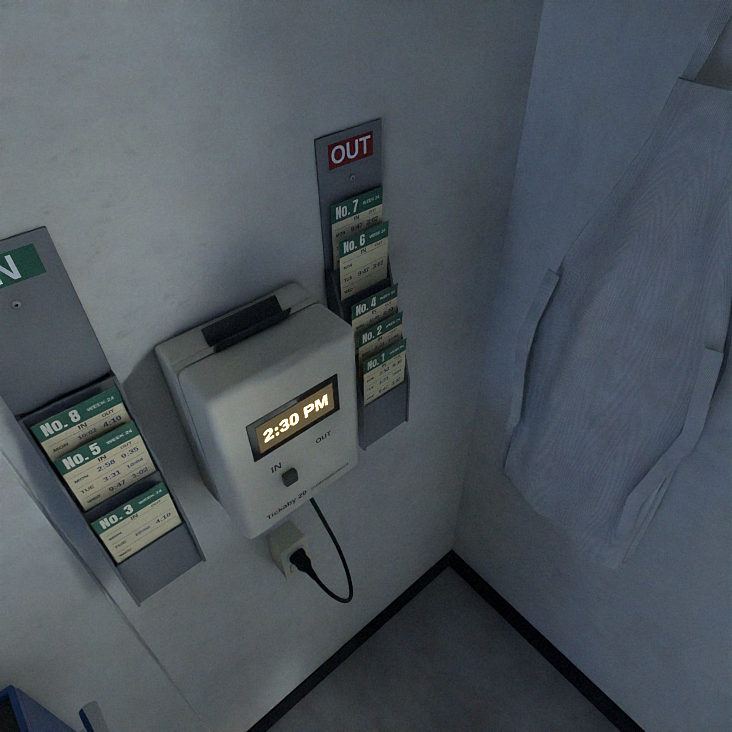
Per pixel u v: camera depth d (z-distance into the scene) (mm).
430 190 812
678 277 690
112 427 607
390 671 1607
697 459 913
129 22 455
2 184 454
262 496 697
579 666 1504
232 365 599
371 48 621
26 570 676
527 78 827
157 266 584
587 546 1071
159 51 480
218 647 1095
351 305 783
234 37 516
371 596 1518
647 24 682
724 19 549
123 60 466
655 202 664
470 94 764
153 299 601
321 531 1131
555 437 975
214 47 509
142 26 462
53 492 644
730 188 604
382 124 688
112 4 441
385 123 690
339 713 1530
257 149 591
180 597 921
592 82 765
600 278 757
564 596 1404
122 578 686
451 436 1321
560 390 908
